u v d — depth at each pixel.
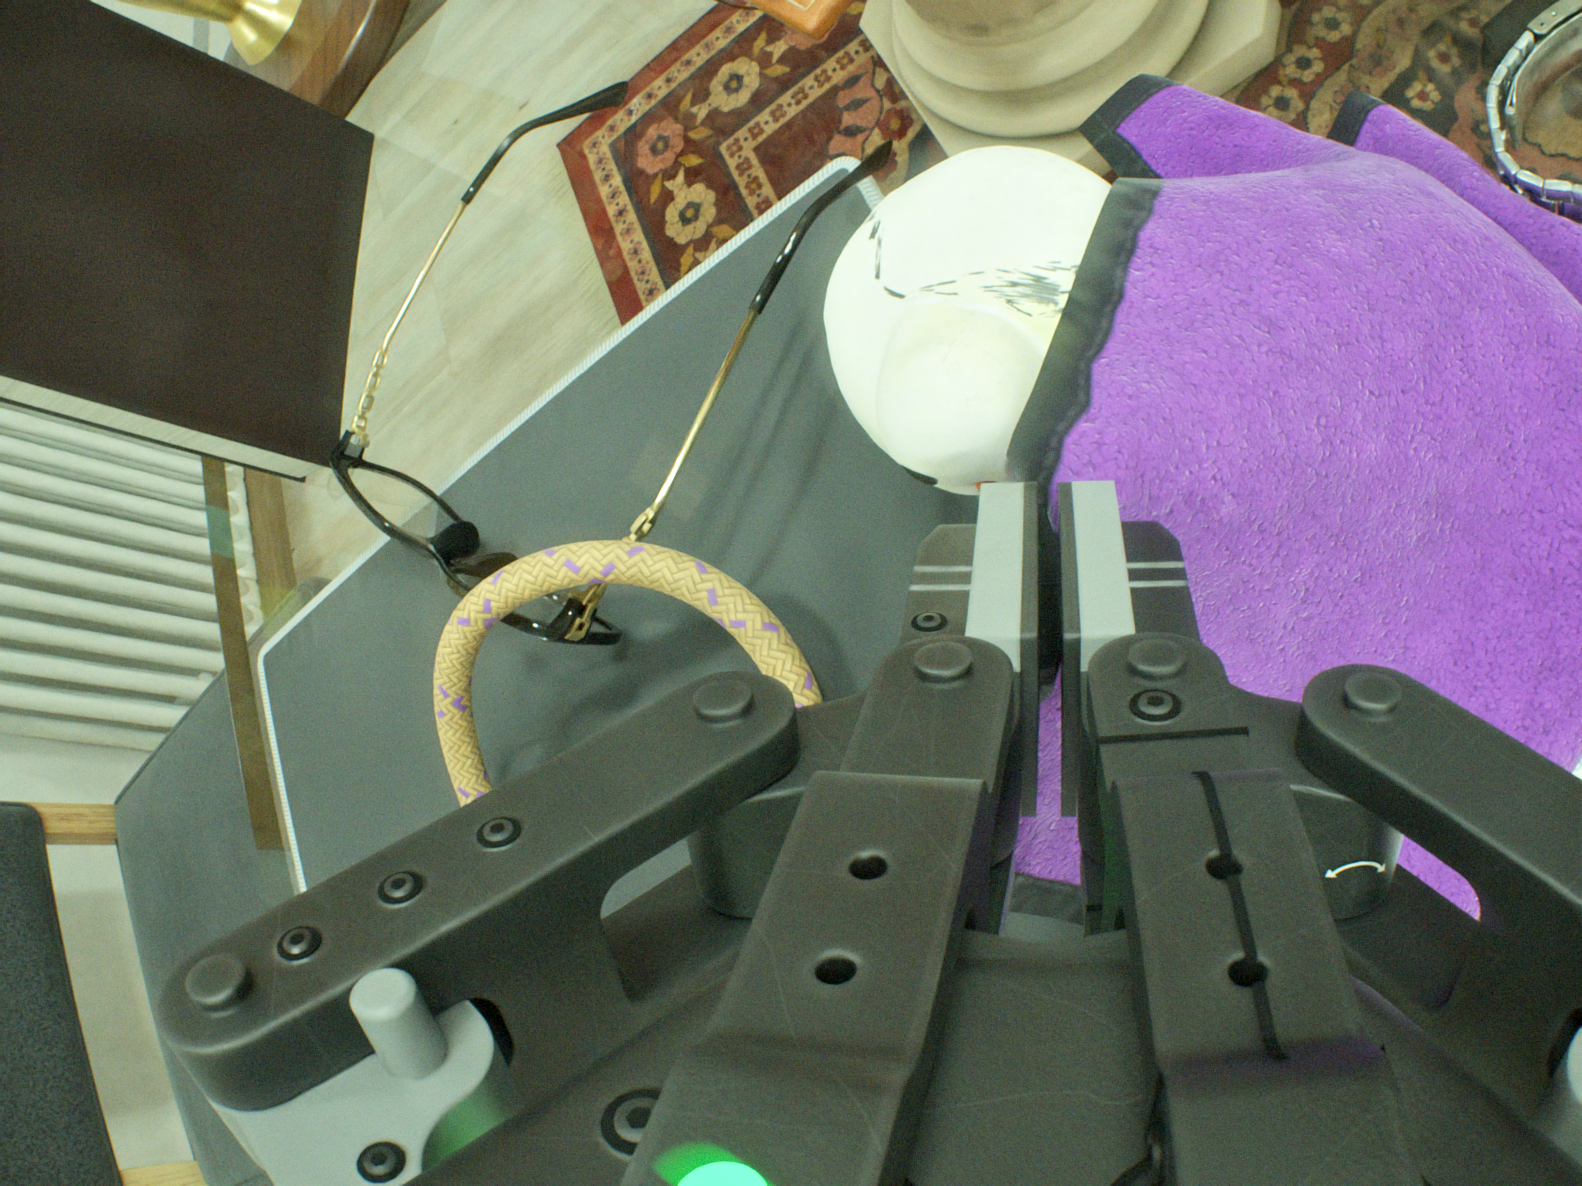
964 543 0.130
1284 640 0.167
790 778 0.097
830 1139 0.051
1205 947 0.061
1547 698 0.163
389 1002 0.071
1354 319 0.152
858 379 0.181
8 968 0.863
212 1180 0.876
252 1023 0.070
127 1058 1.120
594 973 0.089
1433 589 0.167
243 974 0.072
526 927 0.083
